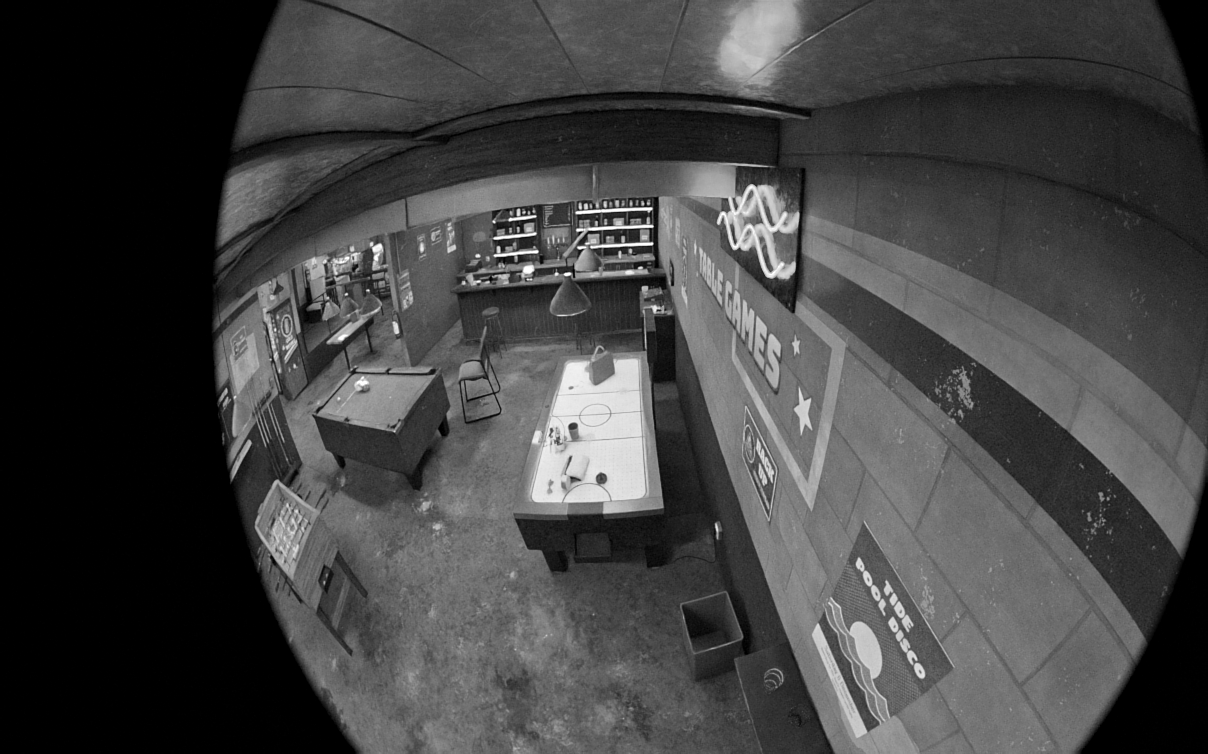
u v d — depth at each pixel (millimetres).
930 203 506
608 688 1462
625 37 413
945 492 466
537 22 306
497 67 410
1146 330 107
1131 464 108
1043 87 228
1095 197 181
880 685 521
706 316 2553
